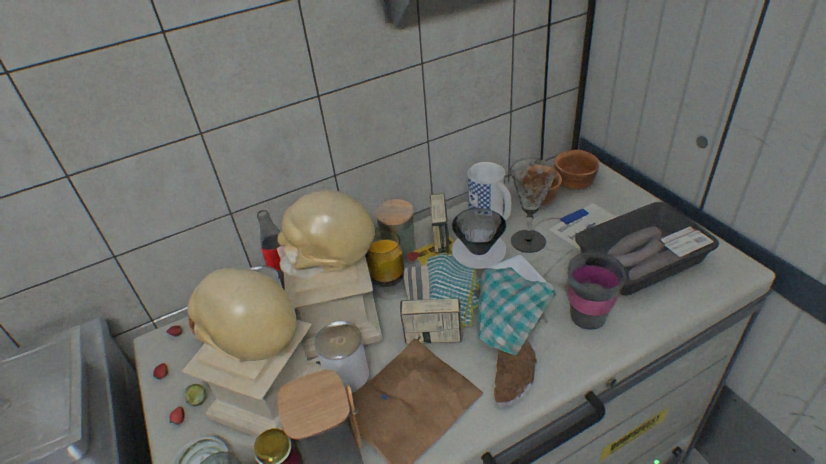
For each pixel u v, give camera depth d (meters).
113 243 1.098
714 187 1.218
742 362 1.330
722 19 1.057
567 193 1.358
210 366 0.860
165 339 1.111
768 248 1.152
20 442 0.837
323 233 0.897
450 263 1.144
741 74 1.064
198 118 1.044
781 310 1.178
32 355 0.972
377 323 1.065
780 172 1.066
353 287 0.974
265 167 1.170
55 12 0.845
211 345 0.808
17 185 0.953
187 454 0.896
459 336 1.028
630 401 1.097
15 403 0.895
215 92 1.032
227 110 1.063
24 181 0.955
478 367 0.992
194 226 1.167
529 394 0.940
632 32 1.263
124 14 0.892
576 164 1.413
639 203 1.303
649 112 1.306
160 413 0.977
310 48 1.075
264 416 0.902
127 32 0.908
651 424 1.245
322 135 1.194
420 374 0.971
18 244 1.008
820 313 1.092
